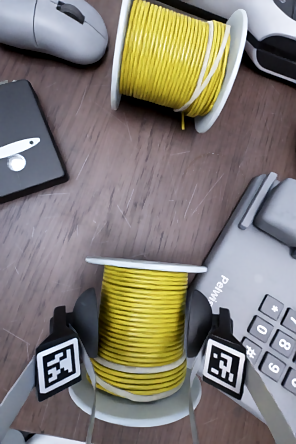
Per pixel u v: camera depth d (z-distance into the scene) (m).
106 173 0.216
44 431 0.192
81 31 0.192
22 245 0.198
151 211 0.221
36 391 0.101
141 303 0.140
